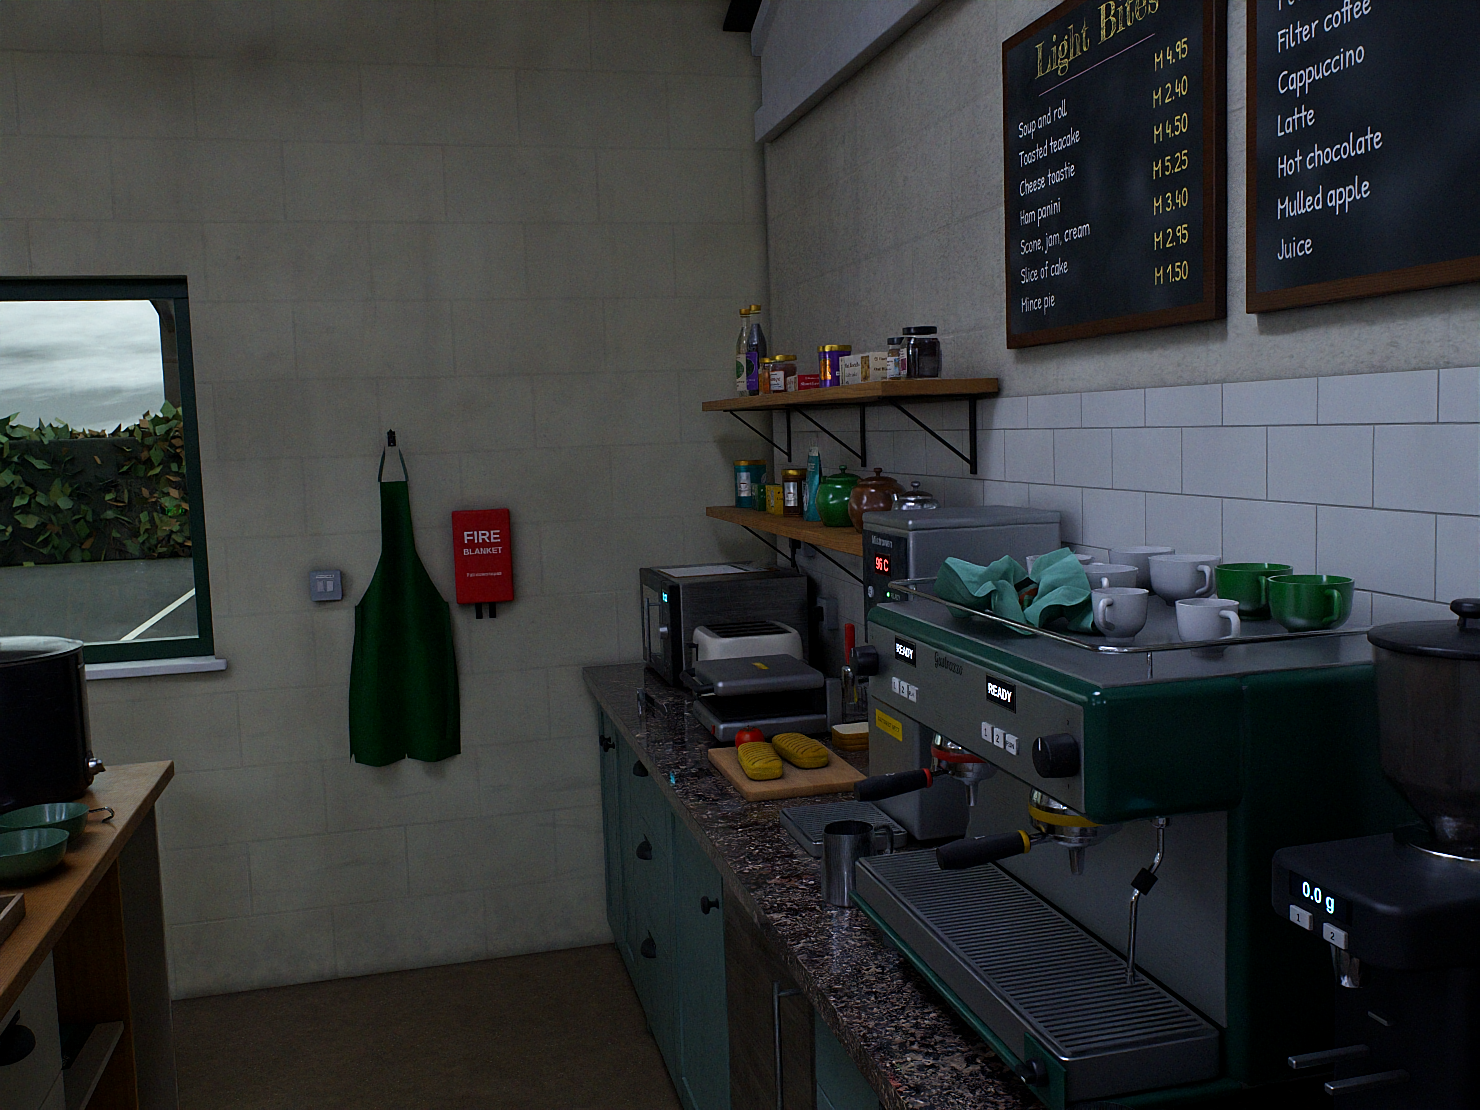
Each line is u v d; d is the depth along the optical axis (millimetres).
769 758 2602
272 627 3821
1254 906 1270
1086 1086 1253
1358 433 1572
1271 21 1663
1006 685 1380
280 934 3899
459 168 3847
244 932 3872
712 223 4048
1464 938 1056
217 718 3804
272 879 3880
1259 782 1260
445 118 3825
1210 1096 1275
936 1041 1527
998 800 1777
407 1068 3376
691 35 3985
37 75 3551
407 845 3971
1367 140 1511
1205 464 1879
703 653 3354
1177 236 1891
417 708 3904
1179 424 1937
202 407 3724
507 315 3916
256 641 3813
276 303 3751
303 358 3781
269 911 3885
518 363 3936
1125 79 2002
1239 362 1804
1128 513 2090
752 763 2591
